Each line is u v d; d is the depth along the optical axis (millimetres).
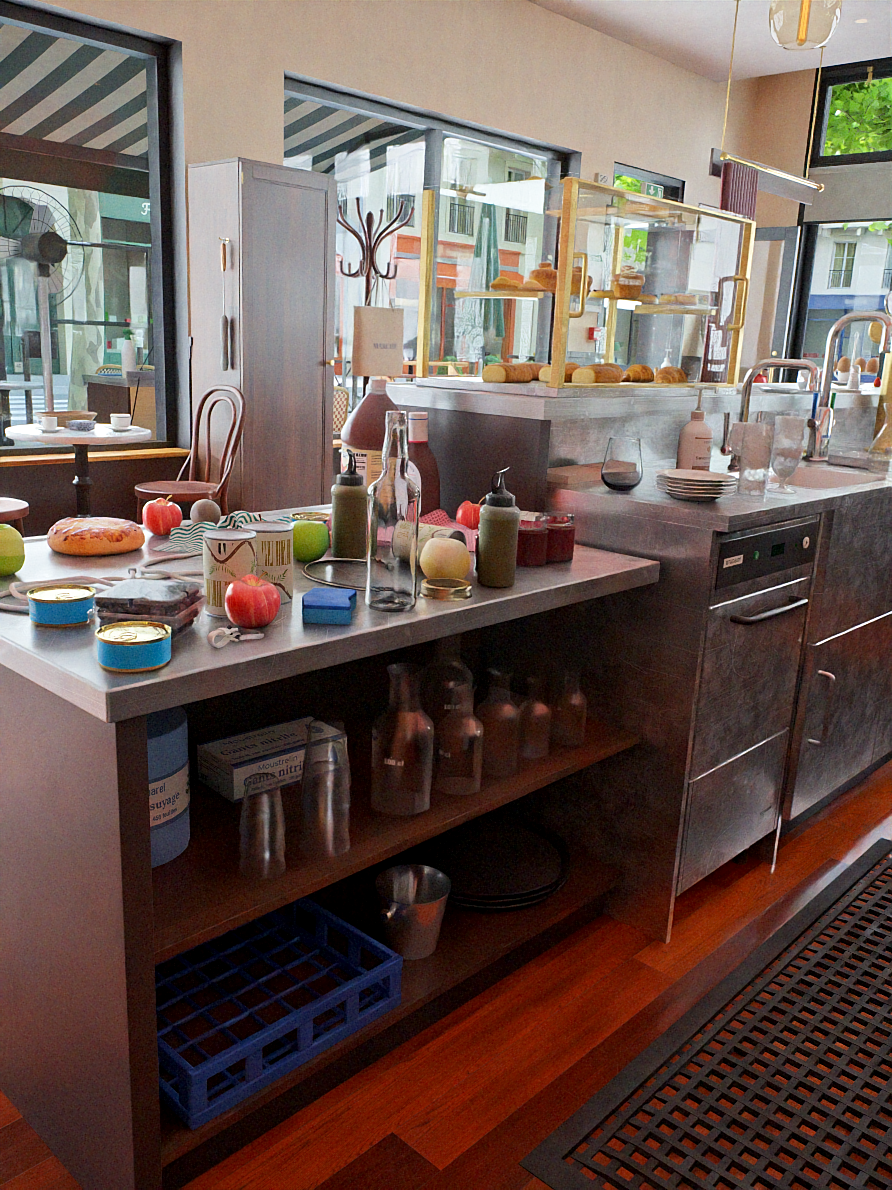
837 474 2622
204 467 5194
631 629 2017
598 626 2072
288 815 1633
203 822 1598
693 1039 1796
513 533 1624
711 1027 1814
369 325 5299
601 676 2087
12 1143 1501
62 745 1246
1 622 1332
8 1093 1580
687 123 7876
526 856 2102
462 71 6071
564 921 2066
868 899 2273
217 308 4906
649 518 1949
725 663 2012
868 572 2425
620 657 2046
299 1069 1509
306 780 1762
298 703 1941
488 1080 1673
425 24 5792
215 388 4878
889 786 2899
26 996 1462
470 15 6026
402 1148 1525
